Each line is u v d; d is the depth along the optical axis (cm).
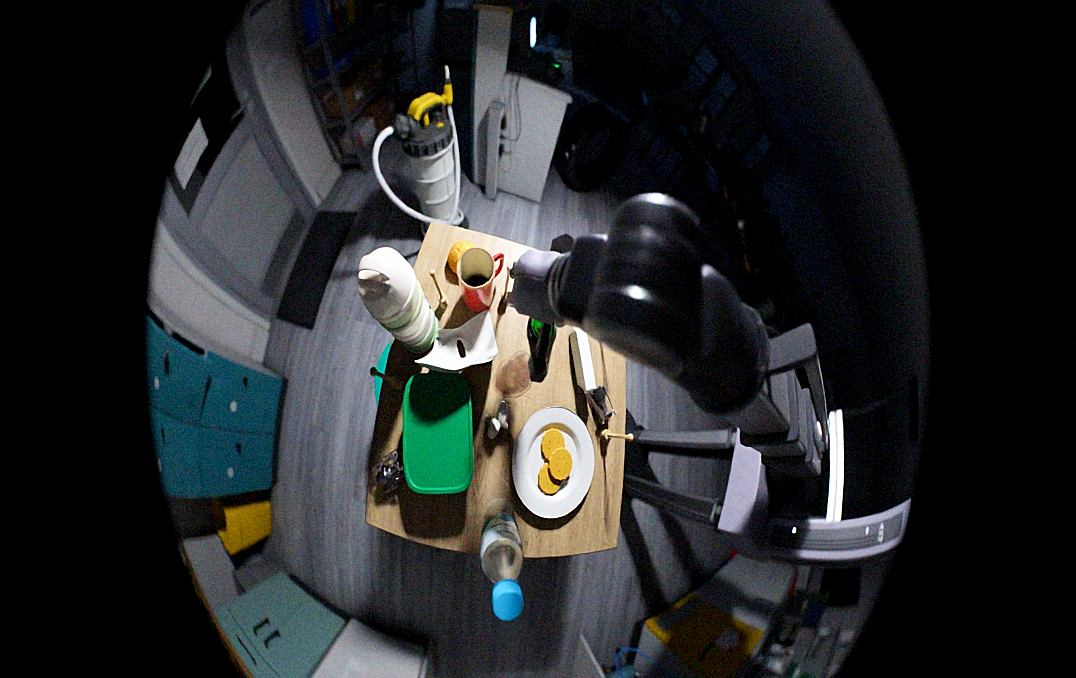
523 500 34.1
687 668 40.2
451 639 65.7
